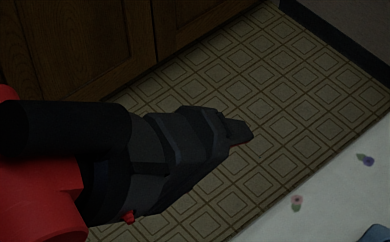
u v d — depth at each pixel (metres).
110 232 1.473
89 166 0.473
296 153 1.581
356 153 0.674
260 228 0.627
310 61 1.757
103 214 0.486
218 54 1.784
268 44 1.800
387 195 0.642
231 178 1.547
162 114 0.561
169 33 1.576
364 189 0.648
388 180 0.652
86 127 0.432
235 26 1.846
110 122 0.452
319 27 1.789
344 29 1.716
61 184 0.435
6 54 1.278
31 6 1.259
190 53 1.790
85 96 1.513
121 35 1.482
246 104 1.677
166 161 0.545
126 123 0.465
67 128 0.418
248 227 0.631
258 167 1.562
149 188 0.514
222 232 1.463
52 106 0.416
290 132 1.619
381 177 0.655
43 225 0.407
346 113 1.648
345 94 1.684
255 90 1.703
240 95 1.695
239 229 1.465
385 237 0.584
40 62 1.366
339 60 1.755
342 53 1.766
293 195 0.647
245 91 1.703
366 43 1.676
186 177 0.581
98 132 0.442
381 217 0.628
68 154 0.459
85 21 1.381
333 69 1.737
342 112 1.650
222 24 1.852
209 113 0.577
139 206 0.517
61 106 0.423
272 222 0.630
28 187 0.417
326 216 0.631
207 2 1.614
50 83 1.423
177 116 0.574
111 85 1.551
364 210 0.633
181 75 1.744
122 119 0.463
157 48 1.581
